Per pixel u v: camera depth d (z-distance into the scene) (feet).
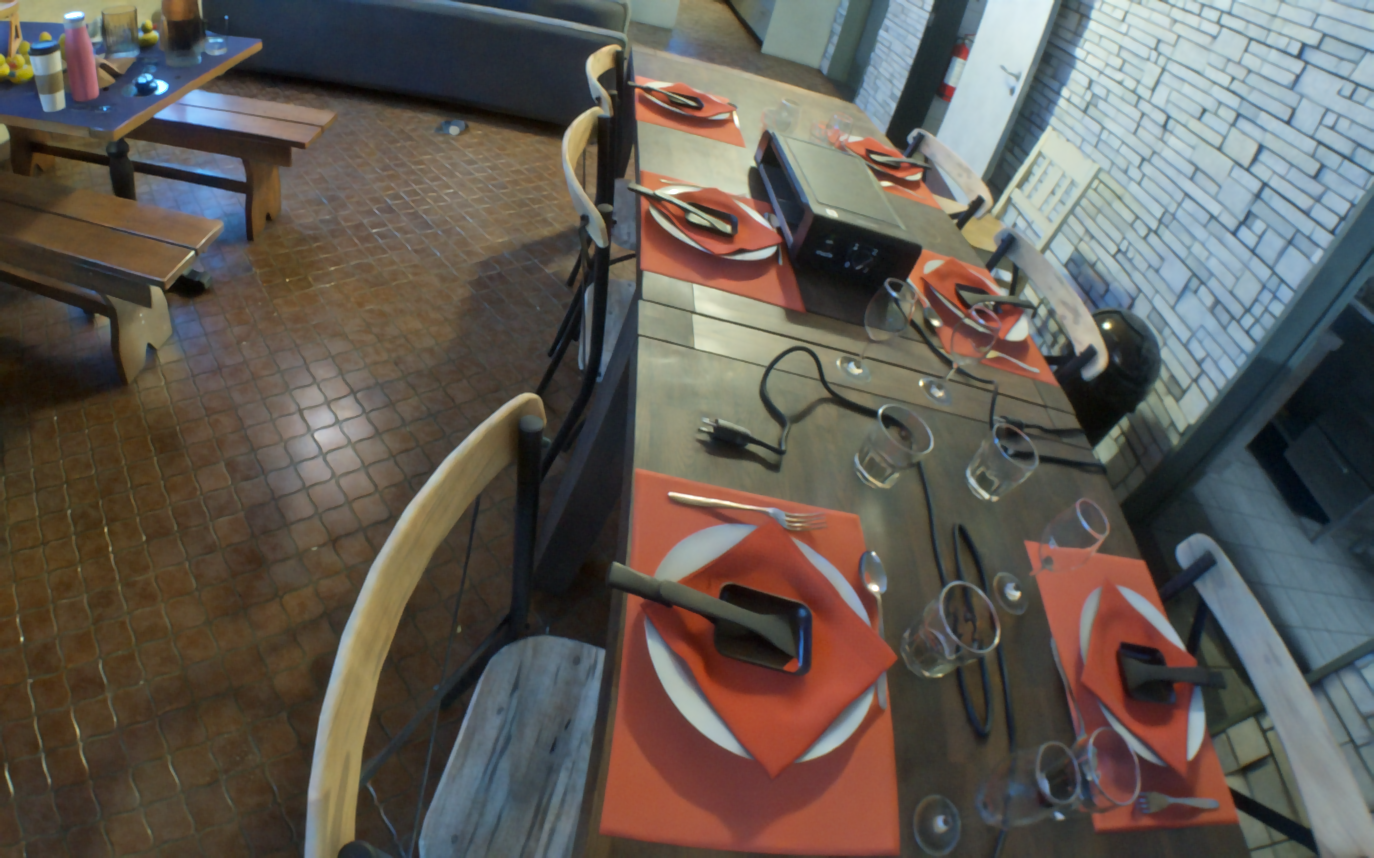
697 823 1.323
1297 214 2.647
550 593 4.469
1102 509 2.041
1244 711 2.126
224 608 4.231
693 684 1.604
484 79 10.786
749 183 4.403
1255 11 2.985
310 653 4.026
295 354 6.342
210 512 4.856
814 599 1.807
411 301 7.114
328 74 11.608
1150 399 4.491
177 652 3.933
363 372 6.211
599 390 3.906
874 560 1.948
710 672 1.649
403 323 6.814
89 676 3.699
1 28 6.945
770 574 1.906
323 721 1.320
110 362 6.057
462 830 2.061
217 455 5.304
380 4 10.550
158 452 5.267
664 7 18.677
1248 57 3.172
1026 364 2.922
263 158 7.029
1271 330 2.880
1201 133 3.943
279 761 3.423
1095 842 0.947
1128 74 5.255
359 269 7.522
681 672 1.634
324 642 4.098
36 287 6.083
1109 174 5.688
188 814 3.091
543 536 4.468
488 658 3.003
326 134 10.397
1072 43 6.490
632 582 1.813
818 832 1.247
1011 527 2.030
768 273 3.458
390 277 7.435
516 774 2.249
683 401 2.620
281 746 3.501
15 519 4.573
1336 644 2.511
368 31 10.886
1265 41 2.920
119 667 3.784
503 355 6.525
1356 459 3.187
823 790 1.345
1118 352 4.308
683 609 1.797
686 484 2.271
